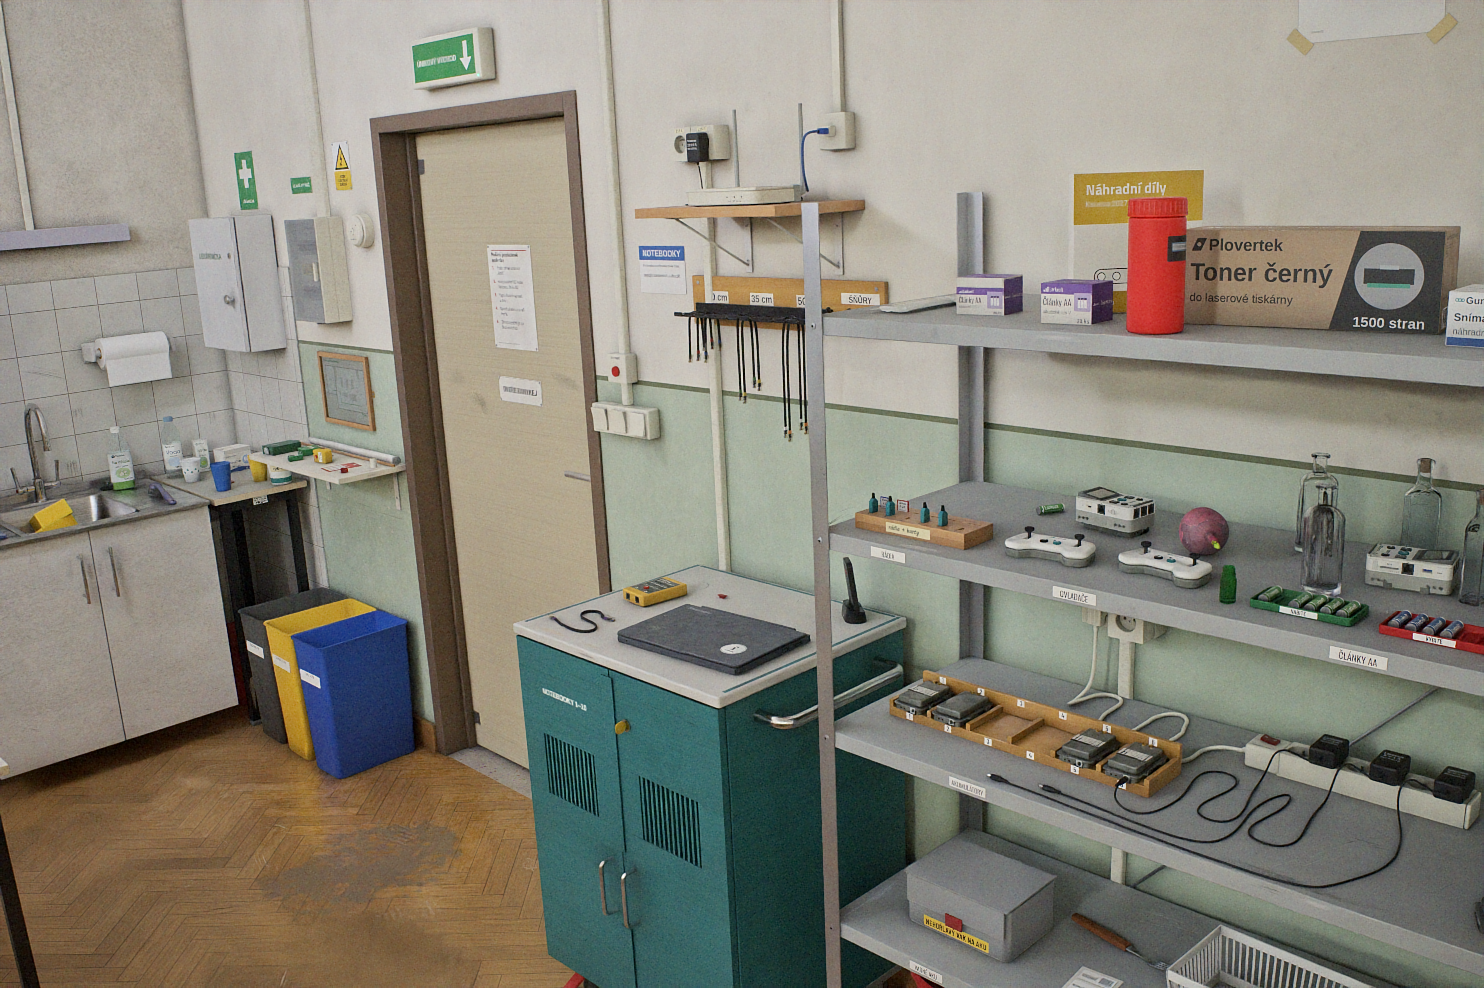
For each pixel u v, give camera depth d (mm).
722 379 2927
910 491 2601
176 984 3030
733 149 2755
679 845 2447
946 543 2031
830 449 2734
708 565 3095
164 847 3693
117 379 4468
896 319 1970
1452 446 1846
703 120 2801
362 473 3932
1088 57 2130
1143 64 2064
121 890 3463
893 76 2420
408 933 3221
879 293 2535
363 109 3798
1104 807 1916
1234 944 2060
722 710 2287
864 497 2693
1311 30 1865
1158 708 2253
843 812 2582
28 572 3914
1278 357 1540
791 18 2566
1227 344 1583
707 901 2419
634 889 2587
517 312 3629
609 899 2662
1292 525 2046
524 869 3509
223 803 3958
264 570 5000
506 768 4130
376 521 4260
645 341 3092
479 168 3623
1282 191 1948
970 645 2542
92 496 4441
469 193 3683
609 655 2495
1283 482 2042
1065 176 2208
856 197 2544
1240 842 1795
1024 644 2476
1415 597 1697
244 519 5008
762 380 2836
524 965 3069
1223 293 1734
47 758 4028
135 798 4009
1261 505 2077
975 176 2338
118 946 3195
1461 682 1460
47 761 4030
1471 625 1554
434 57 3394
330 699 4016
